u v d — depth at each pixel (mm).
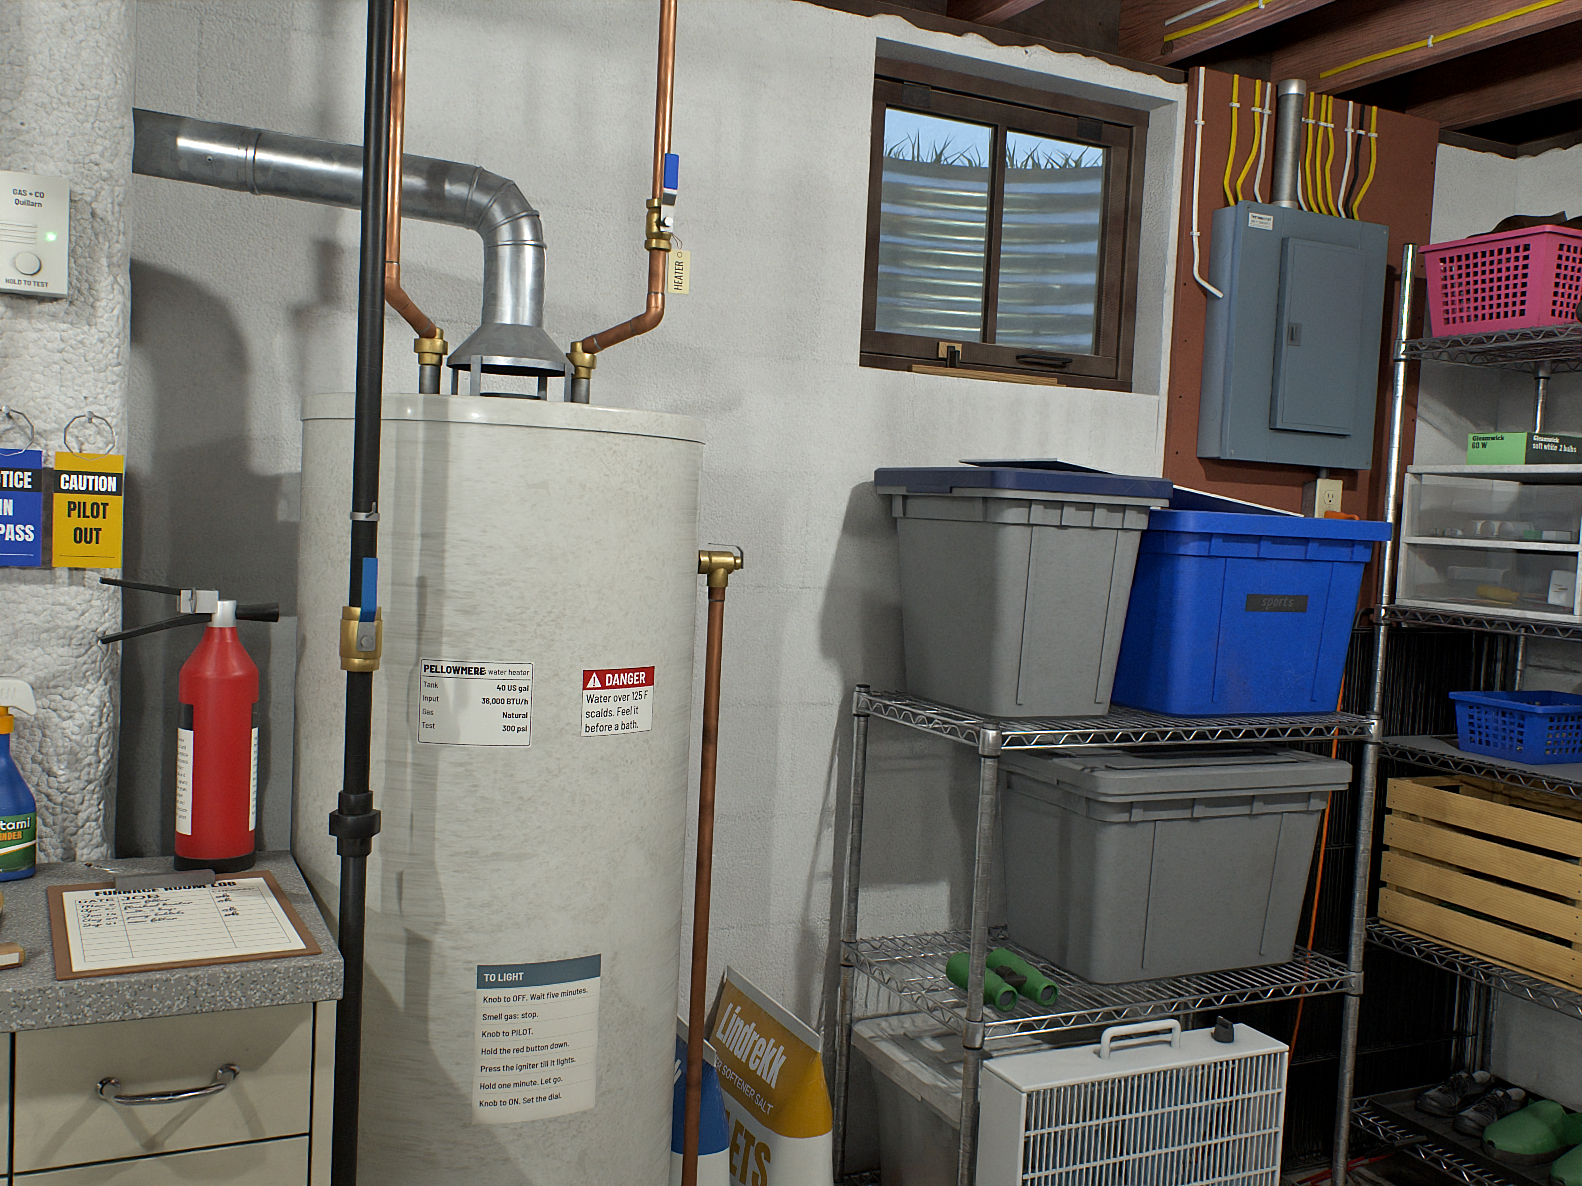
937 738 2717
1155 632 2456
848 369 2577
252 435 2153
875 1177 2658
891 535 2640
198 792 1641
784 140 2489
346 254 2192
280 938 1414
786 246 2506
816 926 2635
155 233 2076
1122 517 2317
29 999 1263
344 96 2173
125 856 2122
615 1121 1775
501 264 1835
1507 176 3261
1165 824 2414
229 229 2118
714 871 2537
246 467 2153
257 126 2124
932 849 2730
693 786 2507
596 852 1721
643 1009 1804
